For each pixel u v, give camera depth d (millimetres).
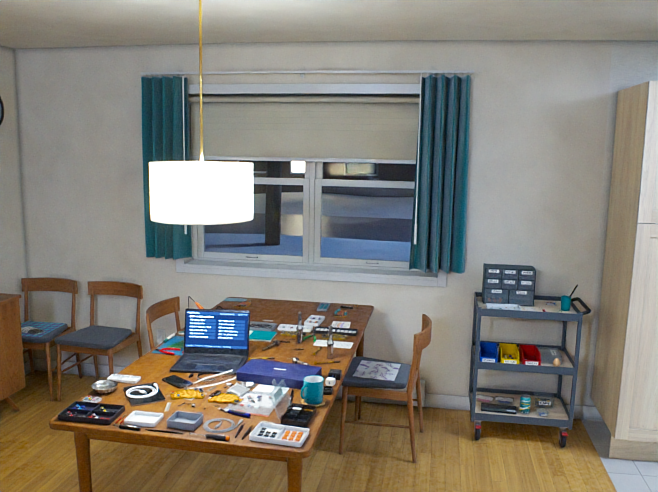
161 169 2228
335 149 4154
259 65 4063
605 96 3715
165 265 4408
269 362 2780
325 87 4000
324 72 3900
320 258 4369
